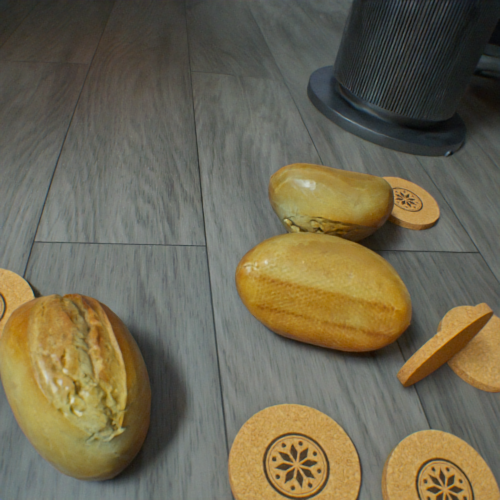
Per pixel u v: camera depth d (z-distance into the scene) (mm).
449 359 406
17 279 383
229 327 401
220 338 391
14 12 891
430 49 613
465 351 411
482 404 382
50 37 812
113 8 990
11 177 497
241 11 1122
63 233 448
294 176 430
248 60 866
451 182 661
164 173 548
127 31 887
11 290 374
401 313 344
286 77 834
